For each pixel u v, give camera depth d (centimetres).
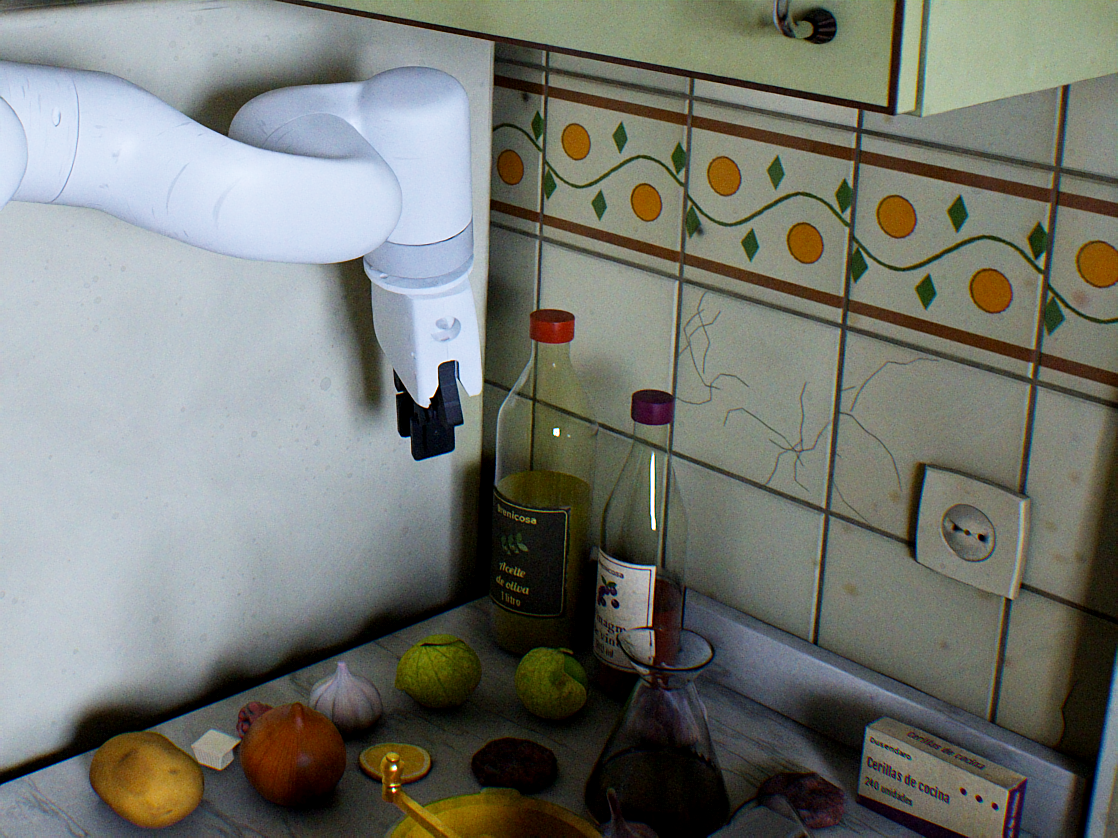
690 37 93.2
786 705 131.5
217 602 136.3
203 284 130.2
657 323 140.1
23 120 100.3
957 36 85.9
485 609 149.2
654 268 139.7
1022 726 118.2
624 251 141.9
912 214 120.6
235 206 103.3
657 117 137.5
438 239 116.6
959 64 86.4
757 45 89.9
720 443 136.5
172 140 103.2
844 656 129.5
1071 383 112.6
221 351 132.4
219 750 124.4
